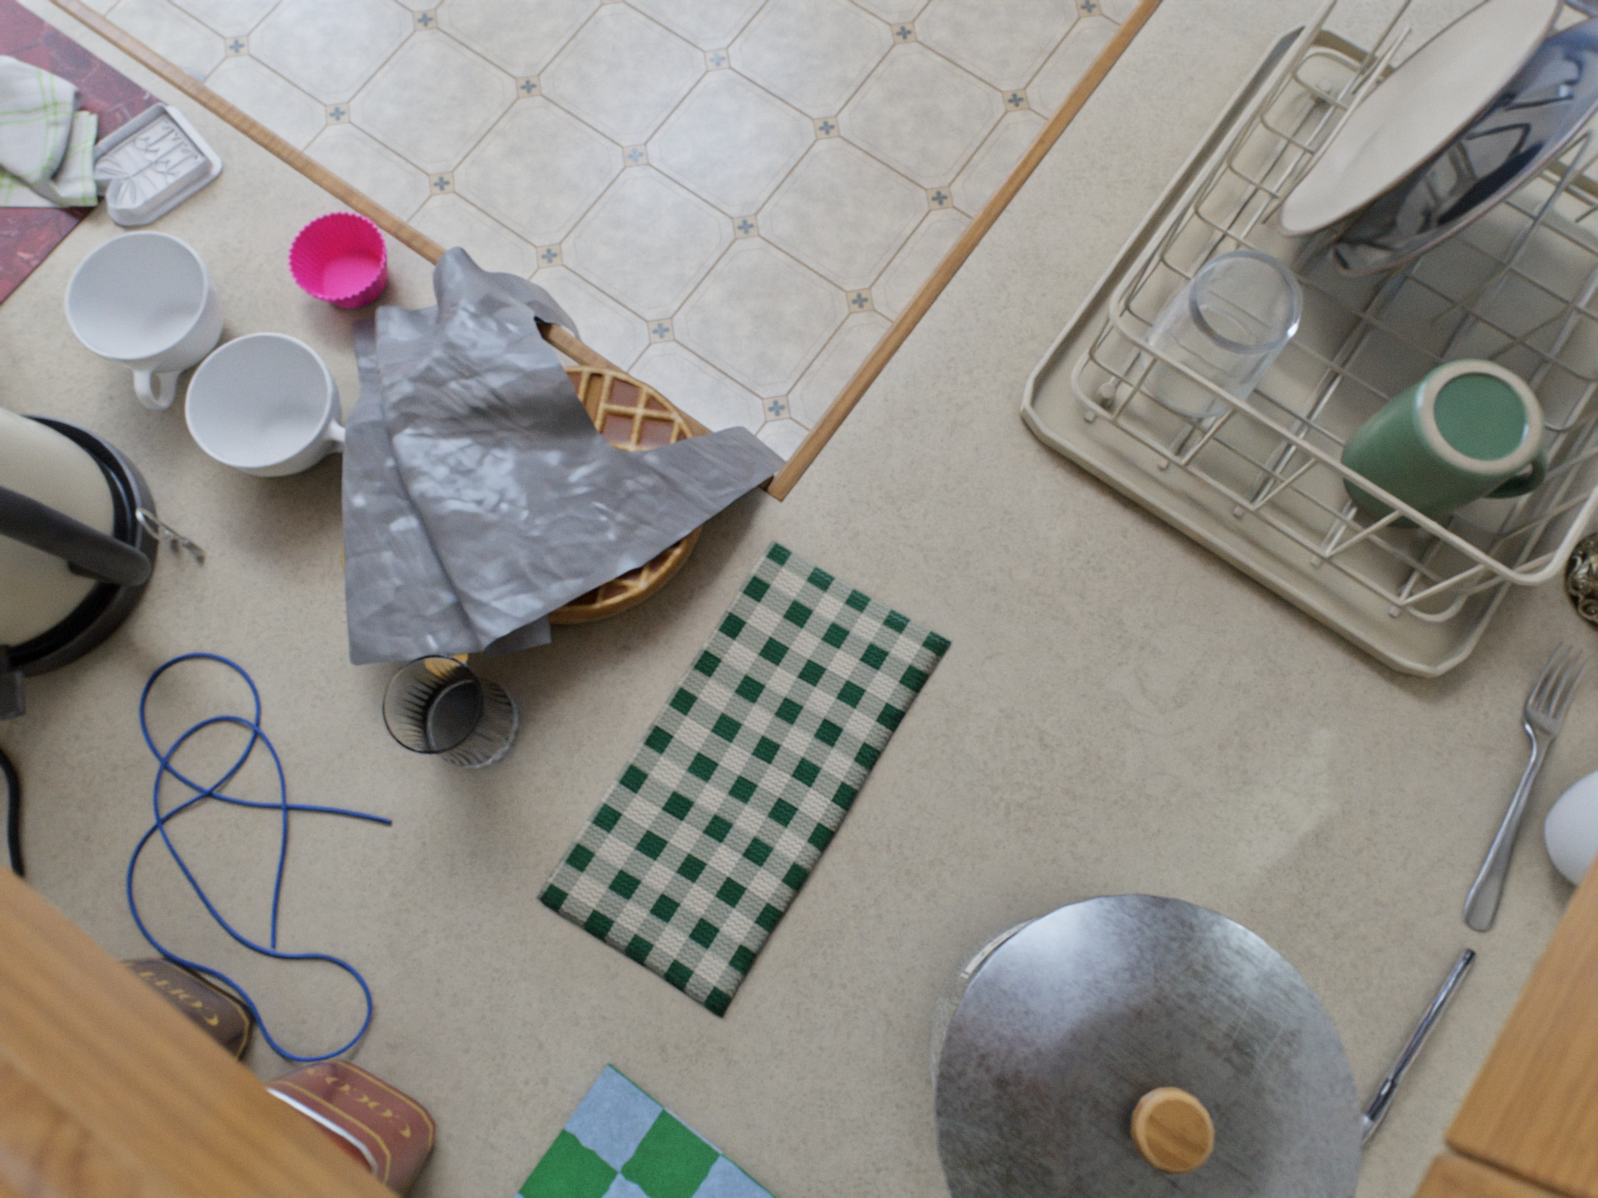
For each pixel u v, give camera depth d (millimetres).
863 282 1834
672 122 1905
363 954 715
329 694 755
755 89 1920
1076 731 747
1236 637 761
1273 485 762
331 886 725
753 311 1822
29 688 756
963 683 755
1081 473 789
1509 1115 220
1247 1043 513
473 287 764
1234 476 783
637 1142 684
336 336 816
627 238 1854
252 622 766
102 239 835
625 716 750
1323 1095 516
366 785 740
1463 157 737
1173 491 780
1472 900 717
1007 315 818
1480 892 718
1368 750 743
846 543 778
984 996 530
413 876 727
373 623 722
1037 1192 502
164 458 794
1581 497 666
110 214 835
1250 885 723
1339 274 819
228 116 859
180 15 1959
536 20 1954
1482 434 666
